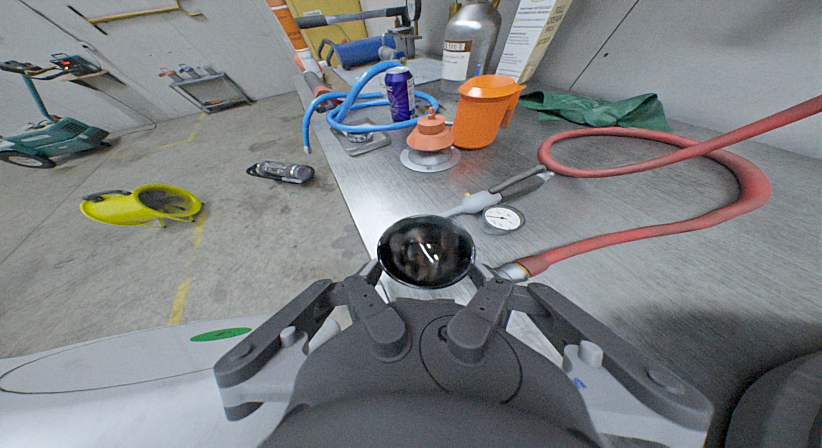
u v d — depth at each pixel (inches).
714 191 8.85
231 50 102.00
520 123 14.39
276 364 2.16
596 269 7.21
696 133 11.58
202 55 99.83
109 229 59.63
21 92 89.66
